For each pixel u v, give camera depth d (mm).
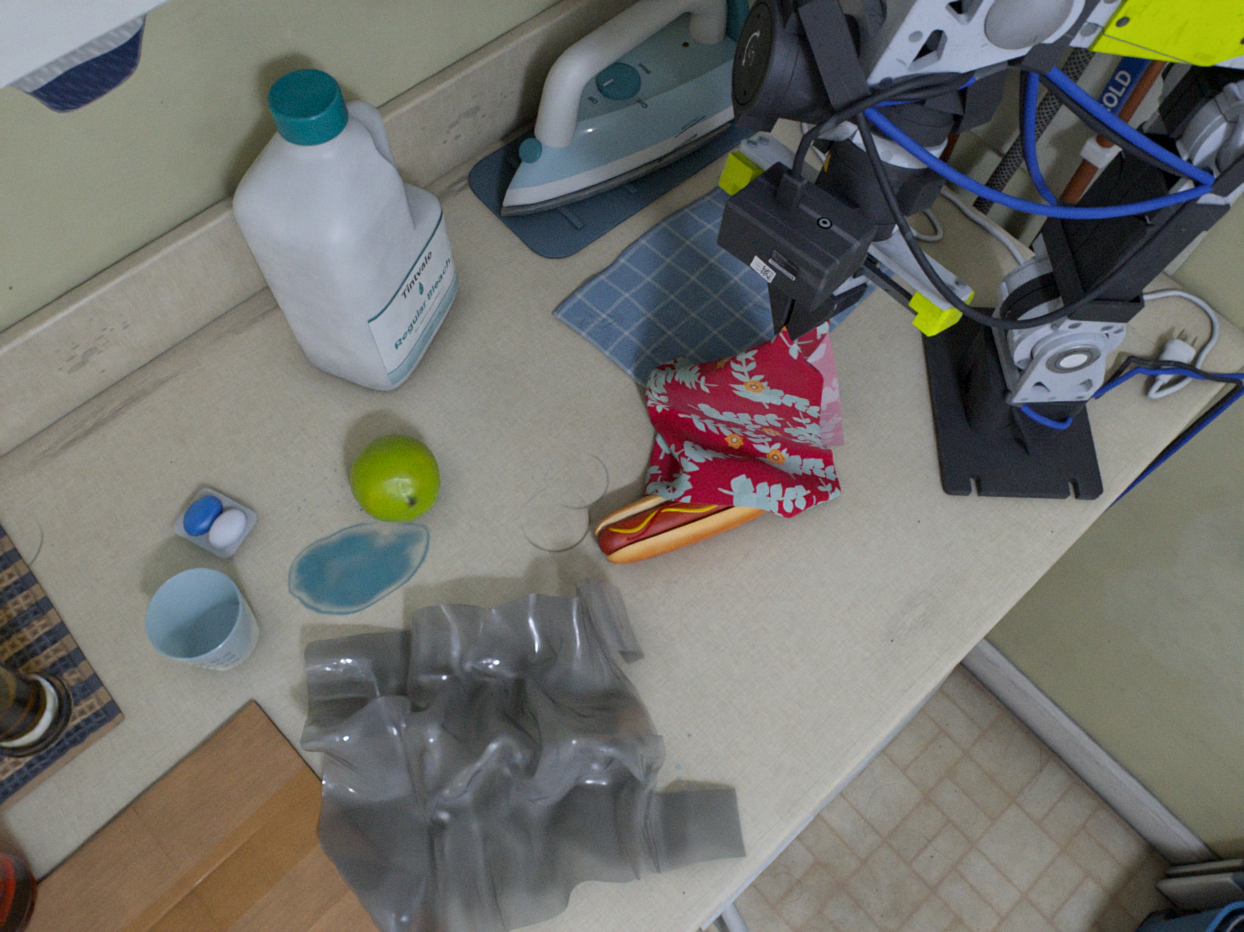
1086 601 1279
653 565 742
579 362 822
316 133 608
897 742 1586
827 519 761
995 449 780
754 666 709
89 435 784
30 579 726
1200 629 1135
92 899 627
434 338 830
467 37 831
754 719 692
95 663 702
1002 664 1544
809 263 473
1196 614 1125
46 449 778
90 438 783
